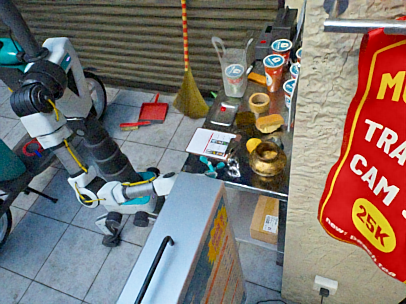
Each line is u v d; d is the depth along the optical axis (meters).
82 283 1.956
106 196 1.164
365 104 0.541
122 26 2.617
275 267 1.823
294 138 0.717
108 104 3.022
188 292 0.631
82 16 2.687
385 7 0.448
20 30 1.068
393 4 0.442
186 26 2.267
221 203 0.753
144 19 2.480
